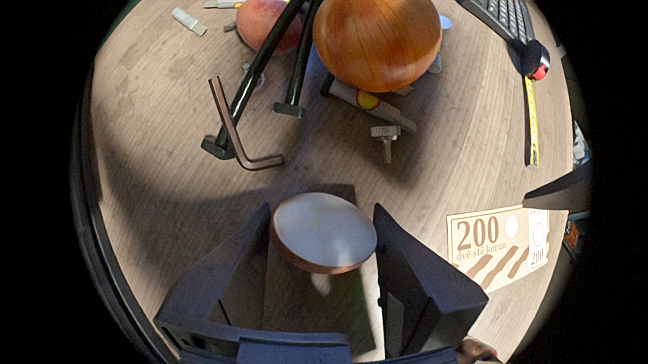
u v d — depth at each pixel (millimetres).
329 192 150
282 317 130
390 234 101
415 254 84
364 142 159
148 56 160
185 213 138
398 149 161
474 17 210
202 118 152
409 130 157
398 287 88
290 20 125
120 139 142
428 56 107
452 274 71
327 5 104
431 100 173
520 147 175
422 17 92
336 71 123
